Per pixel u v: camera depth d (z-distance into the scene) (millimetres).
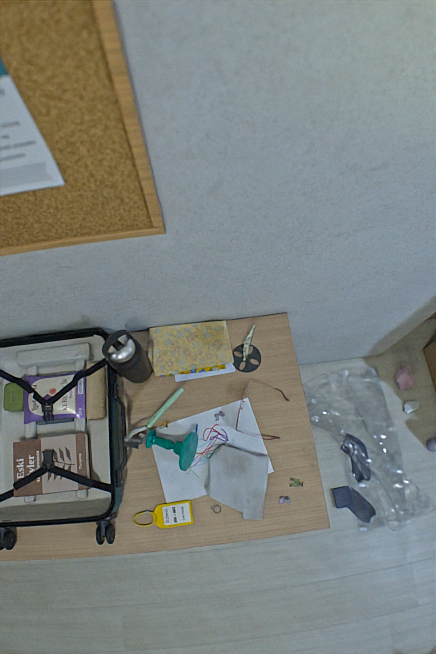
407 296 1135
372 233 776
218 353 1083
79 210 587
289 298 1042
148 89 420
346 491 1591
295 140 521
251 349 1090
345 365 1804
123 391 1055
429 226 771
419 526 1533
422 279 1027
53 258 721
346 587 1460
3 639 1397
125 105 418
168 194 597
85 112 424
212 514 936
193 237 716
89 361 1083
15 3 292
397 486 1598
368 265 911
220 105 454
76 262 745
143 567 1512
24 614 1440
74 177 520
